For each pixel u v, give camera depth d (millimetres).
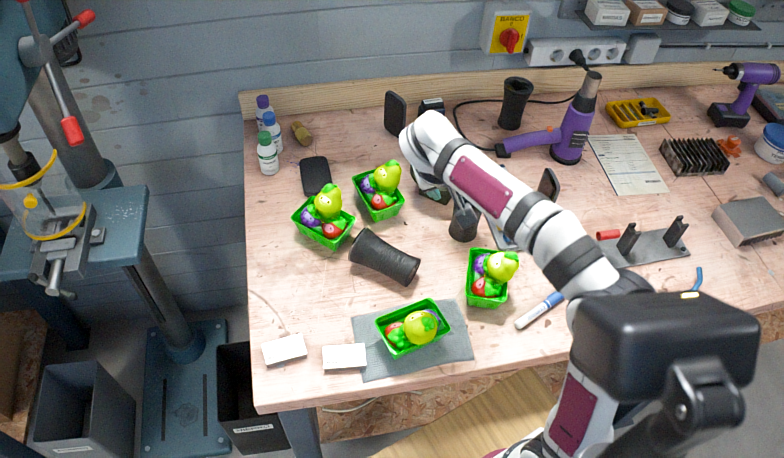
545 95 1399
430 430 948
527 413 972
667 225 1111
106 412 1434
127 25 1049
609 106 1345
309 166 1169
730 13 1228
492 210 513
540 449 620
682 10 1163
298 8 1107
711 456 1621
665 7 1247
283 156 1208
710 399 250
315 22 1141
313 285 985
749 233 1052
